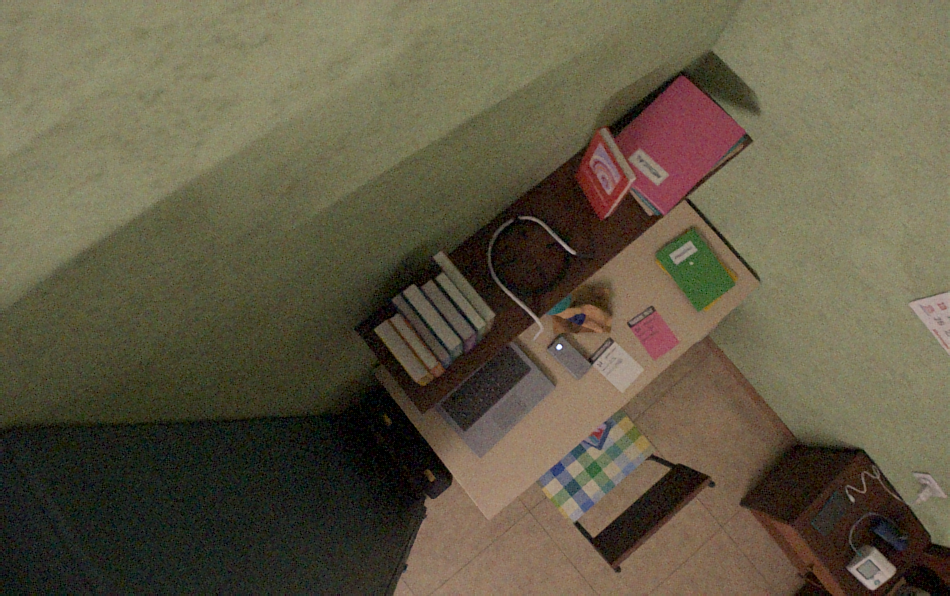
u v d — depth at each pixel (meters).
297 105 0.474
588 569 2.359
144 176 0.414
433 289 1.013
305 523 1.074
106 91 0.328
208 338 0.742
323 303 0.948
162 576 0.595
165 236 0.495
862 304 1.484
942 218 1.090
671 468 1.871
